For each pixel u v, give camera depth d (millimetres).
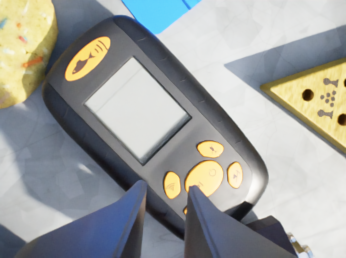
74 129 320
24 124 339
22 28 321
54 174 344
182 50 350
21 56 324
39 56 327
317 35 363
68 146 344
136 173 338
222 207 336
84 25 339
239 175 334
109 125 321
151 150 326
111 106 321
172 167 326
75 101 316
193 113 326
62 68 316
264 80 360
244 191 338
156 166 325
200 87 330
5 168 339
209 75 354
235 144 334
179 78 324
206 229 154
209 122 328
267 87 346
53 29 327
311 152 370
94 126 318
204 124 328
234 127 335
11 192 341
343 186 376
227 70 356
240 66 357
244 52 356
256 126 362
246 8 354
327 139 368
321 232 377
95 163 348
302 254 321
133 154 325
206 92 332
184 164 327
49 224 347
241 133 338
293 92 344
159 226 358
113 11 341
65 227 145
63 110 317
